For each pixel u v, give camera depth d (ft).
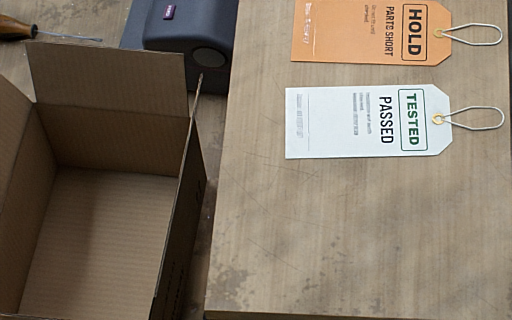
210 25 5.238
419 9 3.975
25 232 5.036
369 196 3.628
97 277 5.113
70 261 5.153
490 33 3.926
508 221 3.578
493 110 3.776
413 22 3.947
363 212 3.601
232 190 3.646
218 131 5.484
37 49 4.779
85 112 4.996
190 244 5.094
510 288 3.469
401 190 3.637
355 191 3.637
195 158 5.026
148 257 5.157
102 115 5.000
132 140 5.139
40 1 5.876
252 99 3.811
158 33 5.264
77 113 5.010
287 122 3.761
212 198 5.309
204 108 5.548
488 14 3.965
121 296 5.067
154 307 4.512
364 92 3.813
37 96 4.954
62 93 4.926
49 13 5.838
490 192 3.629
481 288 3.470
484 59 3.875
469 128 3.737
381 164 3.684
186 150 4.475
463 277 3.489
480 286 3.474
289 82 3.841
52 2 5.872
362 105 3.787
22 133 4.888
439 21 3.949
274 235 3.567
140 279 5.105
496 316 3.426
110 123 5.046
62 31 5.782
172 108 4.908
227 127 3.759
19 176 4.896
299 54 3.891
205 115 5.529
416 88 3.818
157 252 5.168
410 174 3.664
